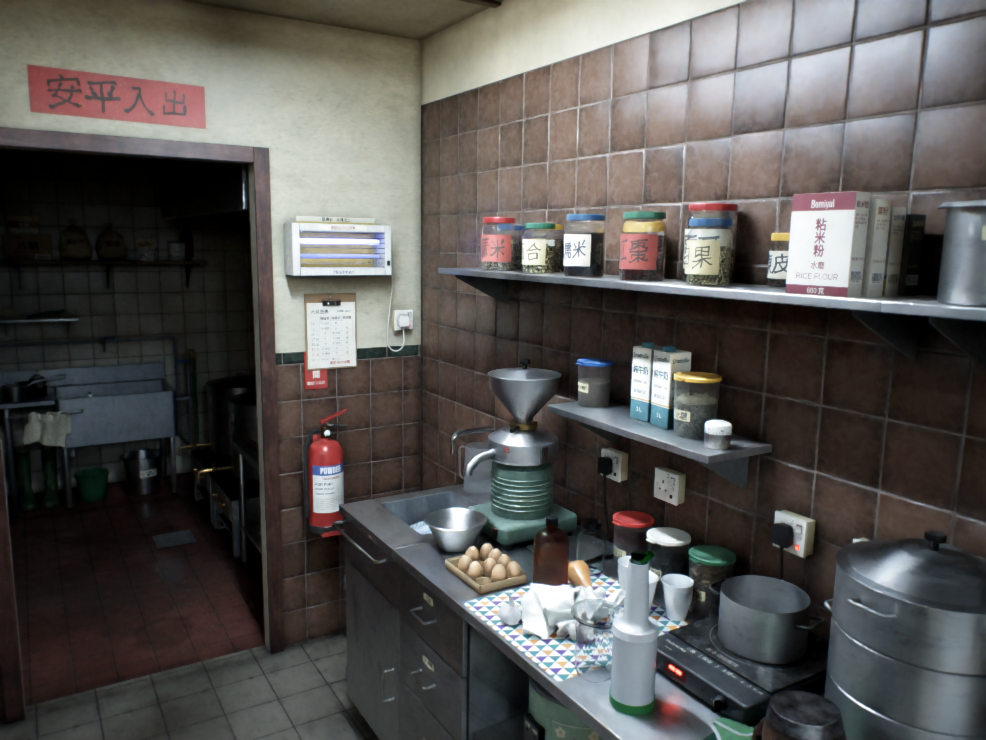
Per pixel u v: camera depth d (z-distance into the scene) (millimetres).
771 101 1792
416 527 2630
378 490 3468
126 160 5323
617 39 2222
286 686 3070
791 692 1302
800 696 1289
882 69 1562
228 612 3670
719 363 1982
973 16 1412
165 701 2961
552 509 2475
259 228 3013
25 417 5238
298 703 2959
